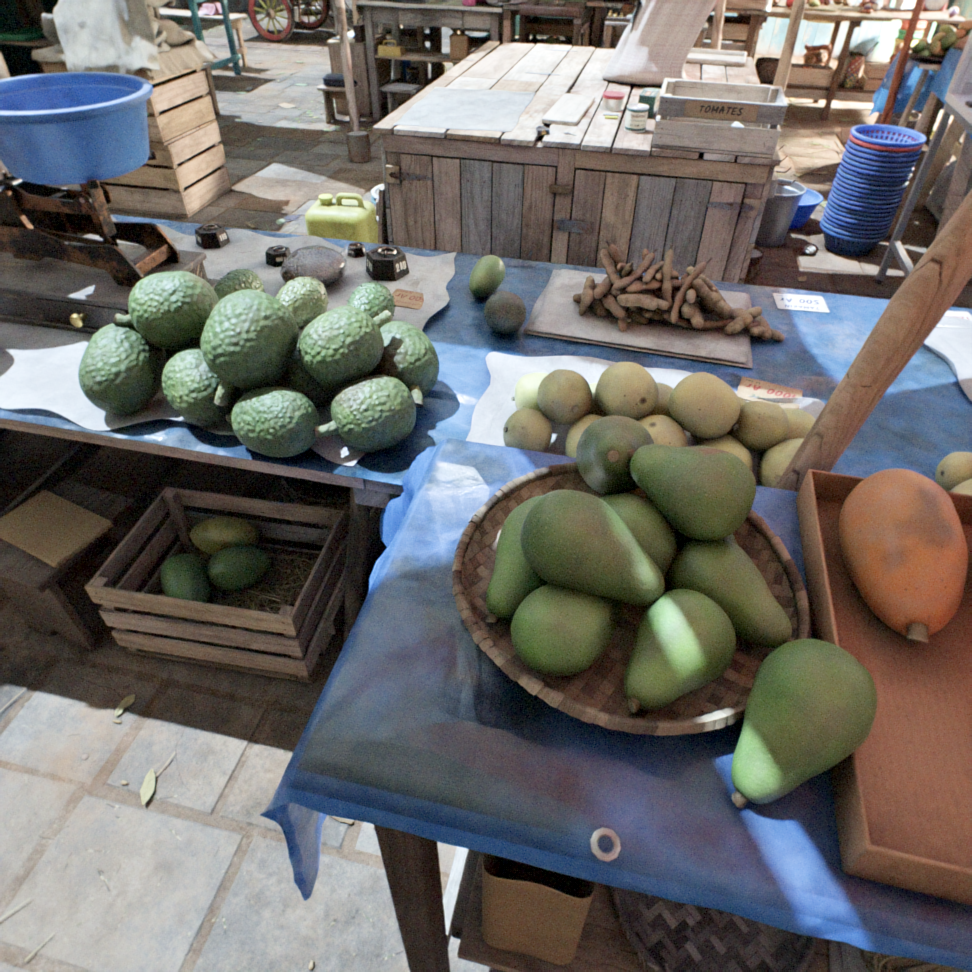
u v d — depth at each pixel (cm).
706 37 478.3
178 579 156.8
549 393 105.2
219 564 160.9
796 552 70.8
